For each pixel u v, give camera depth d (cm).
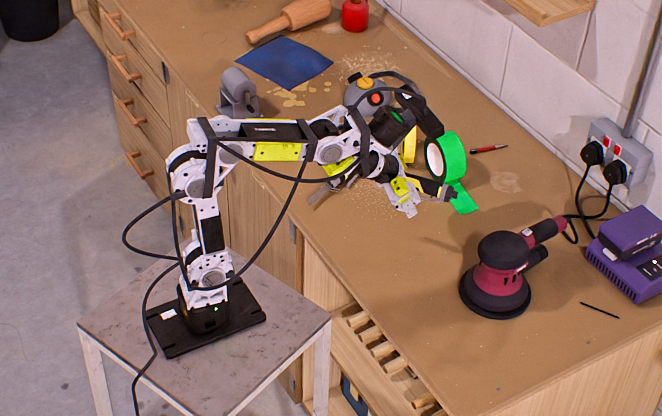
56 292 315.9
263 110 244.9
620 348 196.2
